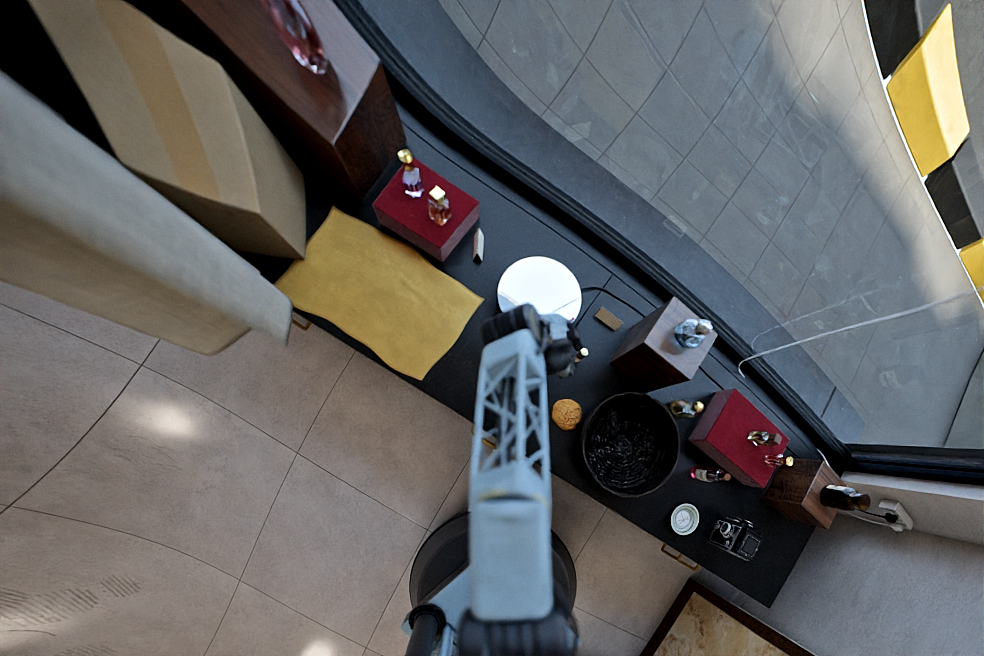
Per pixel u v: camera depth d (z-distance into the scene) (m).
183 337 0.628
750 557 1.101
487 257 0.893
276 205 0.642
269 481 1.259
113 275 0.503
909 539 1.303
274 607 1.328
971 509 0.928
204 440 1.159
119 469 1.103
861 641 1.278
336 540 1.377
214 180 0.577
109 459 1.093
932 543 1.209
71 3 0.539
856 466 1.278
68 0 0.539
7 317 1.012
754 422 1.089
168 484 1.145
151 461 1.121
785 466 1.236
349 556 1.402
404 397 1.376
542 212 0.909
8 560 1.087
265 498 1.263
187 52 0.561
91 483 1.092
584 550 1.694
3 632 1.115
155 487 1.135
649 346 0.816
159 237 0.460
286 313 0.730
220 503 1.208
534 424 0.476
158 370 1.089
